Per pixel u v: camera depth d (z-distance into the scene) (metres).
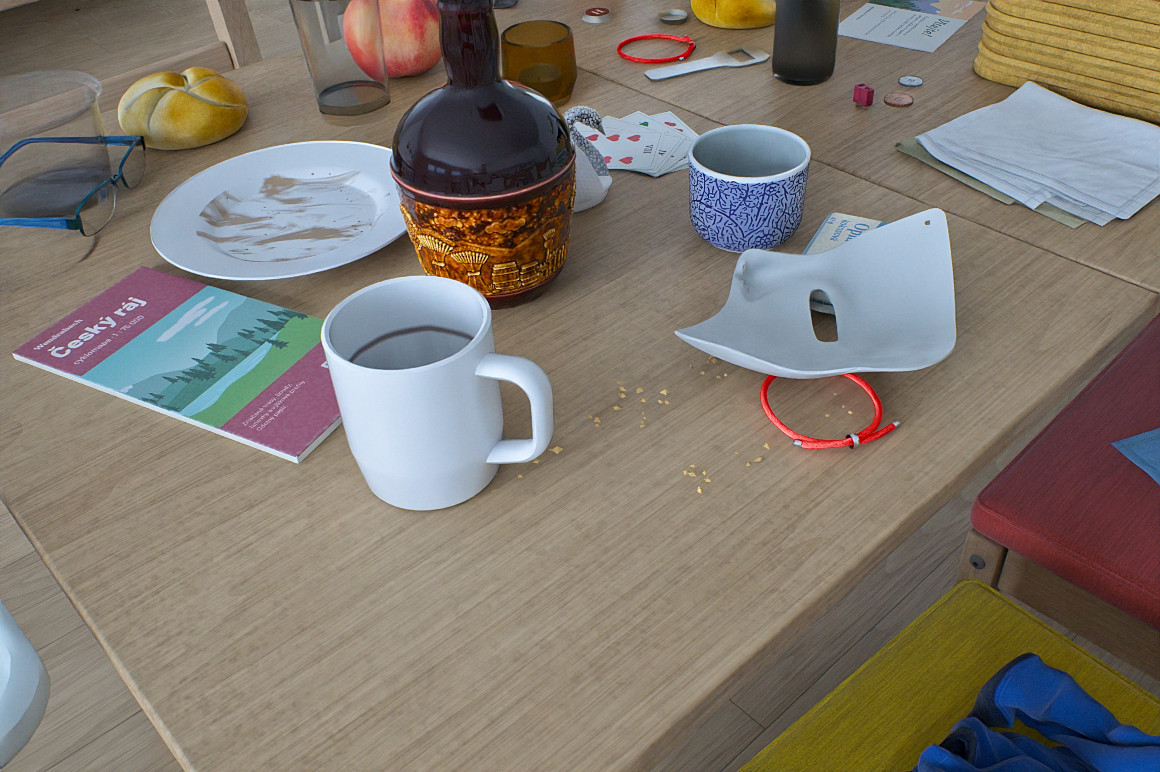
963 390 0.590
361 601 0.492
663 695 0.444
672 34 1.030
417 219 0.631
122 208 0.804
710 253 0.715
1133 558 0.851
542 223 0.630
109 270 0.734
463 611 0.484
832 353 0.602
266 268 0.694
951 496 0.549
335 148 0.825
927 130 0.843
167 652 0.474
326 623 0.483
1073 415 0.989
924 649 0.792
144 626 0.486
